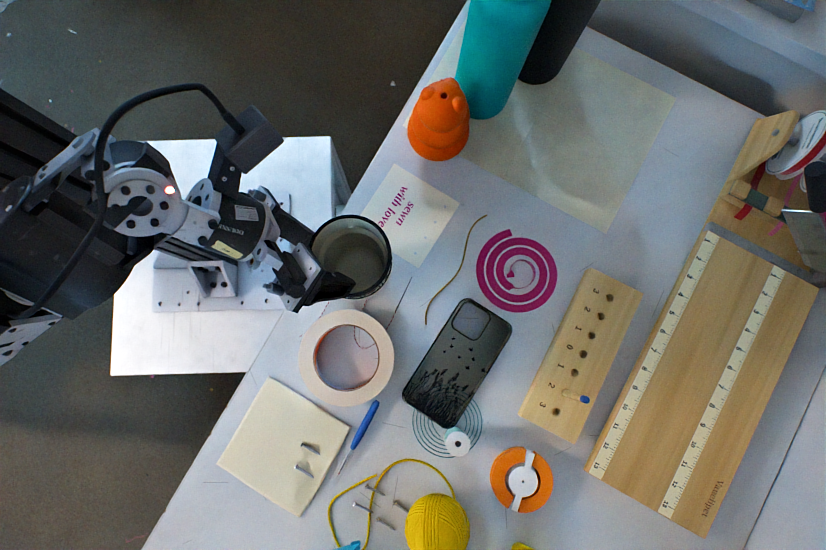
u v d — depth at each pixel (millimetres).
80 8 1450
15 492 1276
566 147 610
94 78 1422
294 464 559
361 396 553
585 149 610
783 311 564
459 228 597
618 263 592
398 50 1431
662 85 620
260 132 356
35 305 319
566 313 577
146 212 337
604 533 552
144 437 1293
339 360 577
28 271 337
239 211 385
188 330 859
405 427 568
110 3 1452
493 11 422
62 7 1450
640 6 624
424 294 587
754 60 610
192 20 1444
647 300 586
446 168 607
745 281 568
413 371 576
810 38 553
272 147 367
